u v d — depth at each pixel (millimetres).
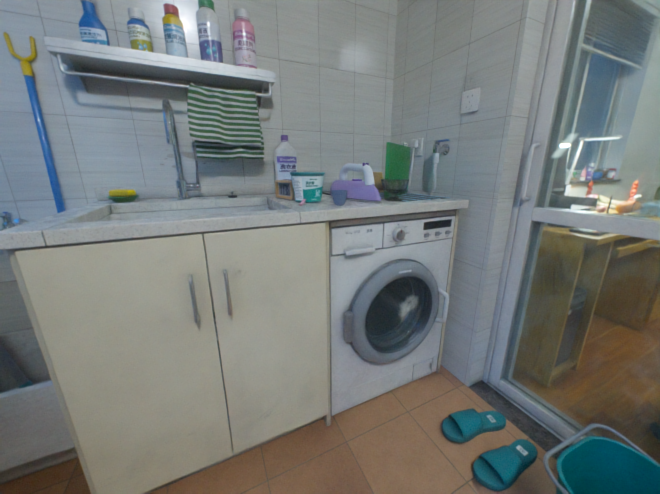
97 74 886
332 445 1013
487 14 998
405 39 1387
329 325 968
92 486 742
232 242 730
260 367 862
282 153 1211
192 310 727
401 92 1459
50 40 812
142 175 1112
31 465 896
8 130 919
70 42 831
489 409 1166
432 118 1288
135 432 738
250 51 1077
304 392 967
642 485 720
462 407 1175
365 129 1506
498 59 981
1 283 1003
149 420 747
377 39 1412
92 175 1043
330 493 864
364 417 1127
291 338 887
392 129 1563
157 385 734
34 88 906
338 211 848
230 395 839
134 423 731
